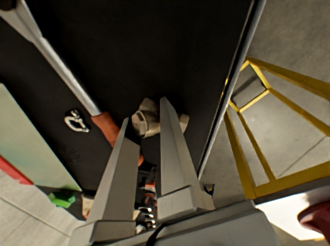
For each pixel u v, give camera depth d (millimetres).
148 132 128
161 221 57
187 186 60
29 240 472
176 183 67
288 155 1577
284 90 1088
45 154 239
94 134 213
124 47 131
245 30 193
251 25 180
